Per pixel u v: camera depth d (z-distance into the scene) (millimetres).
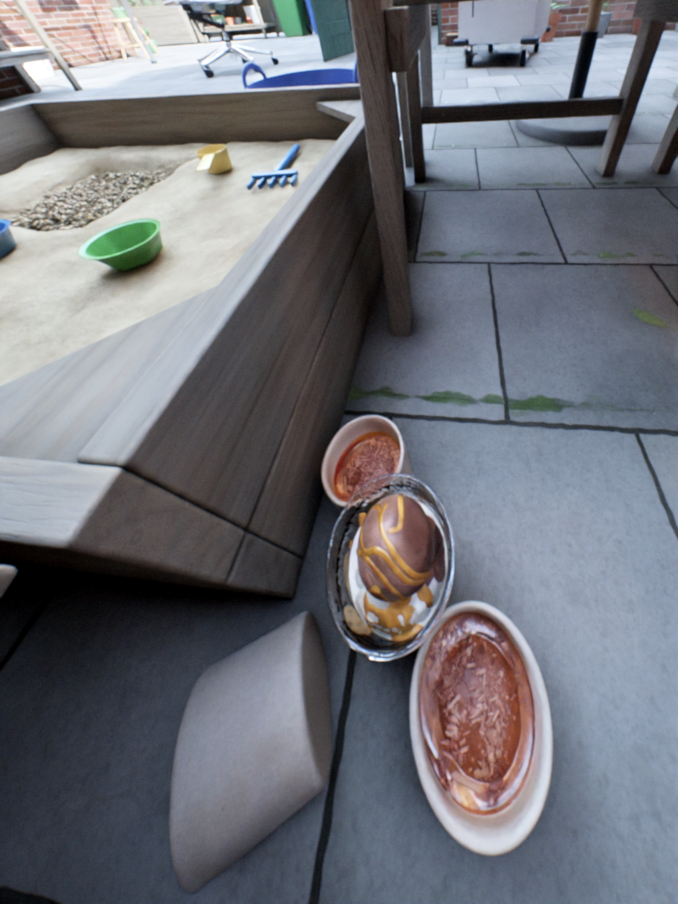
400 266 436
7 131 775
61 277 439
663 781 208
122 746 231
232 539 201
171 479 157
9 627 280
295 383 280
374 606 207
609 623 261
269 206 558
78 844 204
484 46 3134
